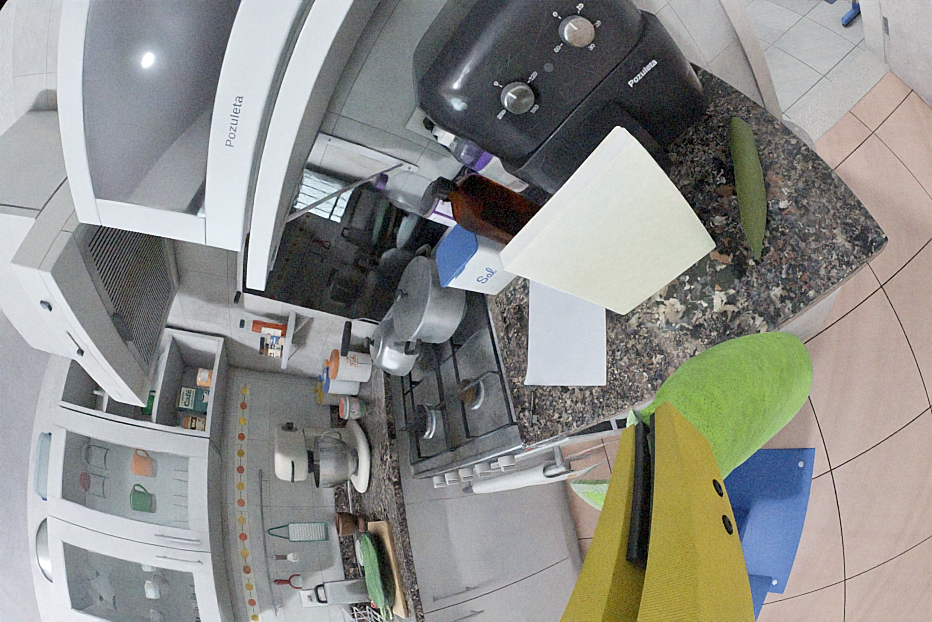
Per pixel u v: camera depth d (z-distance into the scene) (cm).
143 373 51.9
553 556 107.6
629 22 18.9
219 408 102.8
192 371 110.2
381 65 43.9
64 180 18.0
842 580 29.7
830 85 44.3
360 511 112.6
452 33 22.1
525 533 107.5
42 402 48.0
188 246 64.9
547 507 119.8
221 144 19.6
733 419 7.5
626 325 38.1
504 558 97.0
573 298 46.0
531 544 105.9
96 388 71.7
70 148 10.1
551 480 78.3
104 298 31.6
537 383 48.7
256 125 19.6
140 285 46.7
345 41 21.4
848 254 15.6
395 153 61.5
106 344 33.5
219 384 101.0
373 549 82.3
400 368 88.4
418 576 78.7
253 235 26.9
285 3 11.8
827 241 17.7
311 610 89.4
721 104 26.9
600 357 40.6
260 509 100.6
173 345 90.5
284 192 27.2
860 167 43.8
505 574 93.4
